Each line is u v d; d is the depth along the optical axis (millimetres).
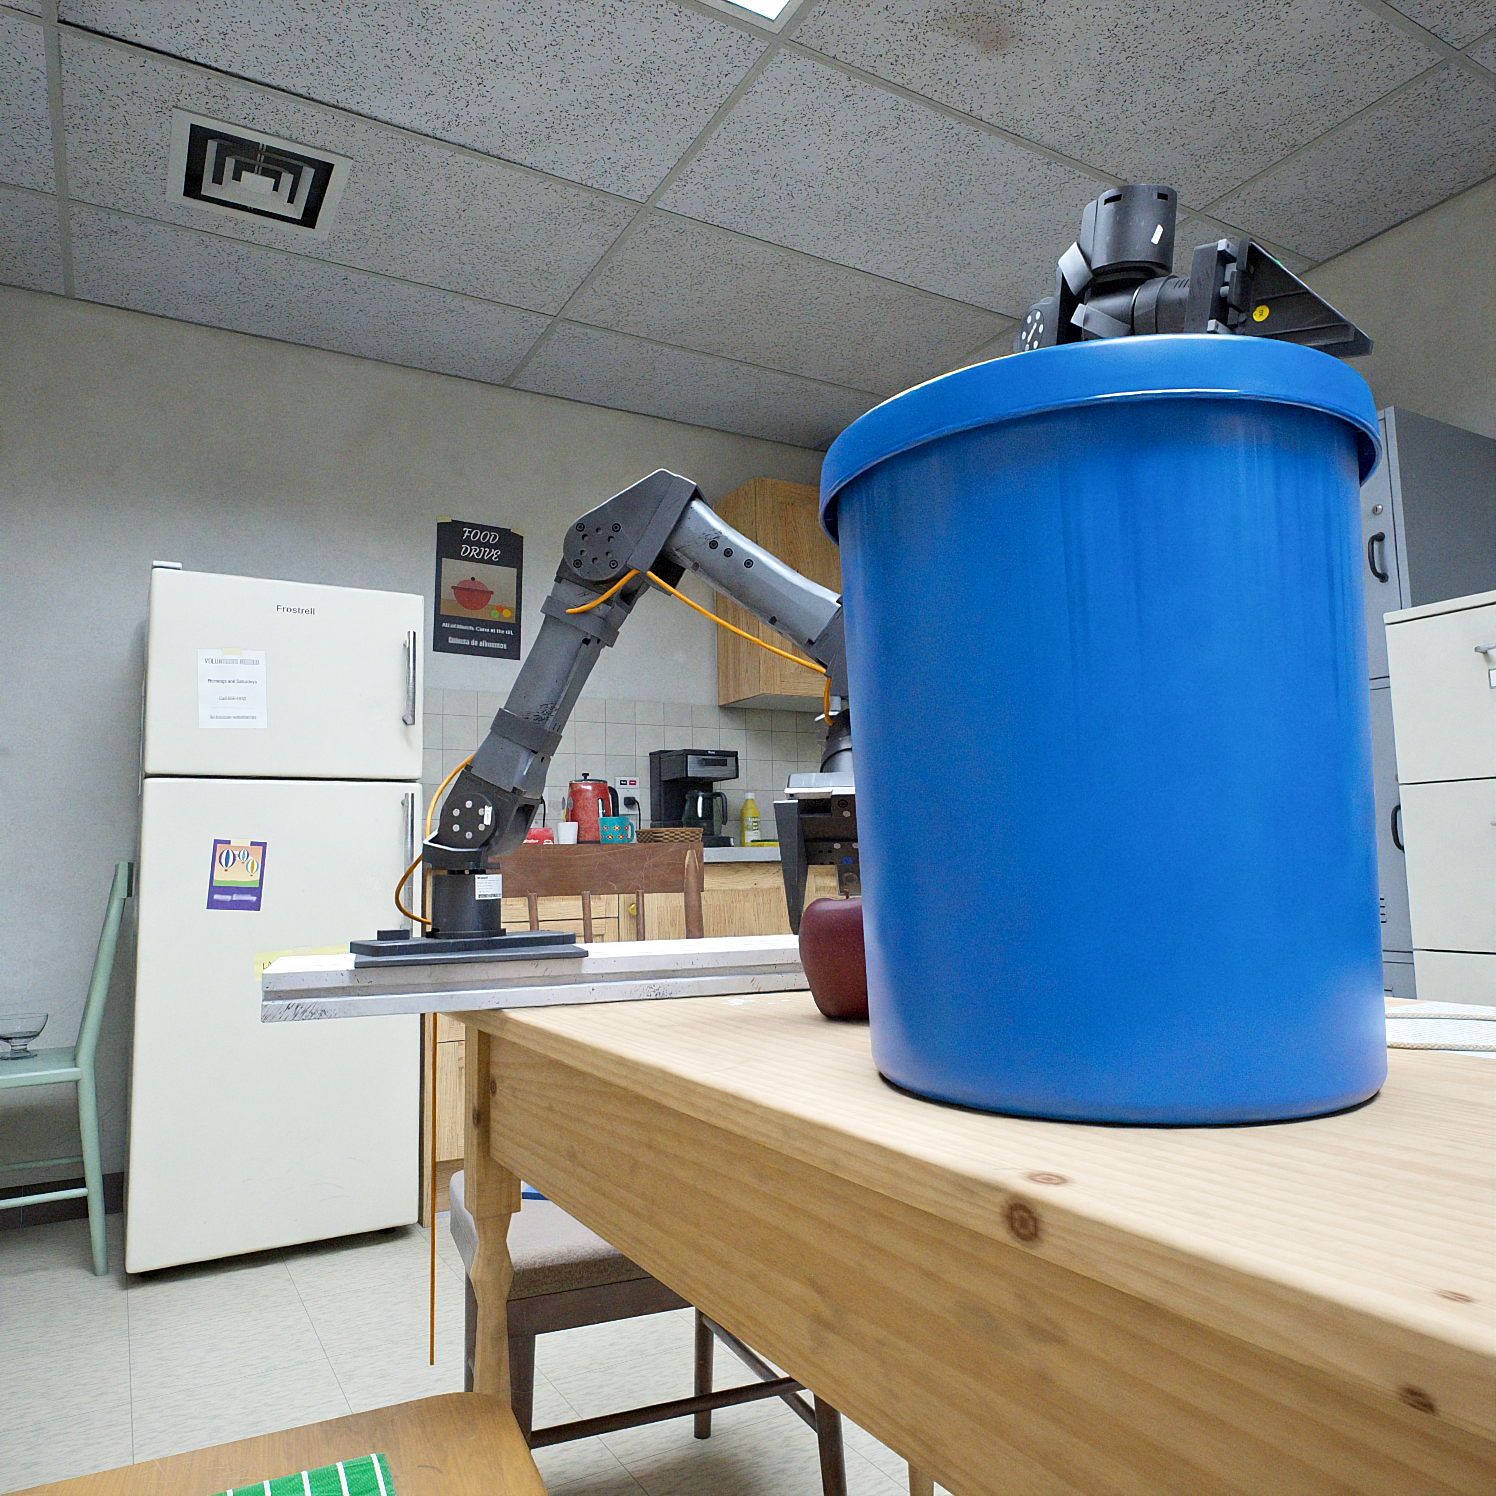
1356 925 488
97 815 2902
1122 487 477
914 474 528
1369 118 2381
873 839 561
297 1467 752
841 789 844
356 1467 721
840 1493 1279
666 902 3065
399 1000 886
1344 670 498
